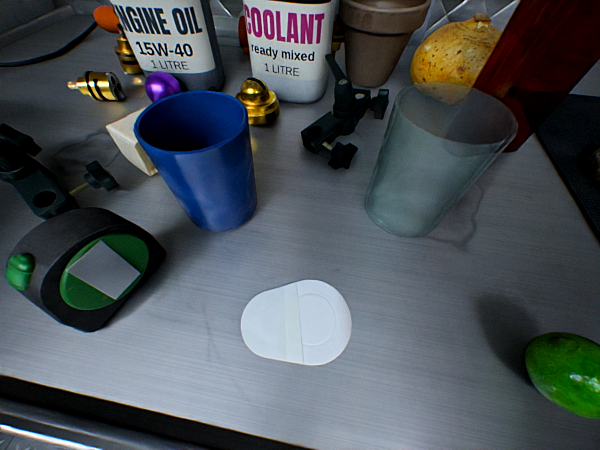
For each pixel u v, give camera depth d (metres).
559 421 0.150
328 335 0.173
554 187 0.265
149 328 0.175
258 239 0.220
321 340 0.171
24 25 0.457
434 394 0.157
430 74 0.321
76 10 0.534
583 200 0.251
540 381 0.144
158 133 0.184
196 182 0.166
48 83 0.365
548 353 0.142
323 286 0.194
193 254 0.210
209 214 0.197
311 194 0.251
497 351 0.172
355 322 0.181
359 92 0.313
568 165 0.281
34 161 0.222
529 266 0.210
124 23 0.284
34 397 0.151
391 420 0.149
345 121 0.281
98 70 0.391
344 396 0.155
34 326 0.174
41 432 0.132
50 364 0.162
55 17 0.501
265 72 0.322
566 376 0.133
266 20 0.276
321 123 0.278
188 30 0.287
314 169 0.273
